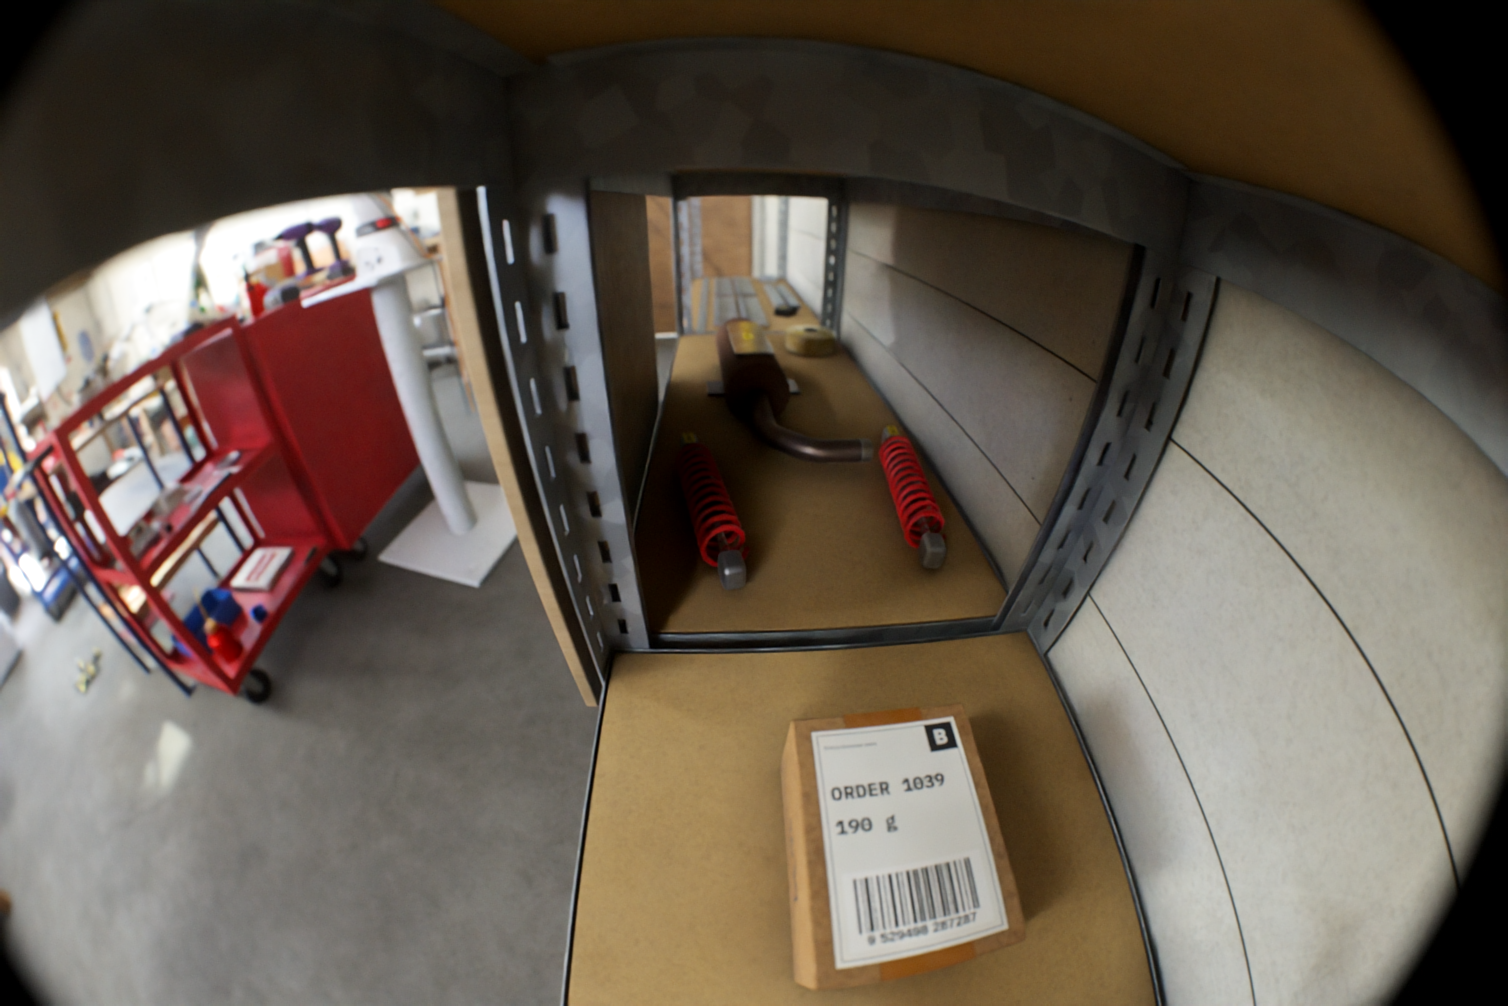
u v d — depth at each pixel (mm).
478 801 723
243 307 1790
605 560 330
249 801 591
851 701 329
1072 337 299
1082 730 282
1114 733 244
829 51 128
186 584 1120
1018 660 342
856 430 673
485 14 75
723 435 663
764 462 602
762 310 1266
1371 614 58
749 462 603
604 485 276
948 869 170
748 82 144
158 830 413
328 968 376
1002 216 348
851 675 348
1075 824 220
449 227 158
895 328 707
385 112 77
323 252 2258
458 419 2085
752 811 266
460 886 582
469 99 114
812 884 174
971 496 502
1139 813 196
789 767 248
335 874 535
